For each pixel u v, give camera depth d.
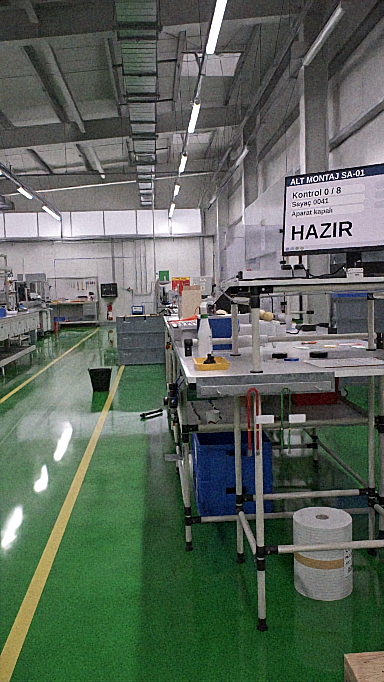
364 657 1.803
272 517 2.916
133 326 10.069
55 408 6.559
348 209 2.303
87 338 16.120
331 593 2.401
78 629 2.257
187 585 2.564
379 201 2.239
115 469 4.257
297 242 2.413
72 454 4.684
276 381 2.100
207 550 2.899
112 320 21.975
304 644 2.118
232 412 3.268
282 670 1.979
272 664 2.012
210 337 2.531
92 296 21.388
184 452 2.861
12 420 6.010
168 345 4.311
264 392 2.098
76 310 21.859
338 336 2.739
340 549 2.207
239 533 2.746
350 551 2.438
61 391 7.667
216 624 2.261
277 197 4.979
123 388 7.747
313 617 2.287
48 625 2.290
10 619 2.341
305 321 9.315
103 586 2.579
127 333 10.076
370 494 2.769
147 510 3.448
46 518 3.375
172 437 5.119
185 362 2.490
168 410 6.258
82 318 21.899
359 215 2.278
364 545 2.208
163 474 4.107
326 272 9.279
